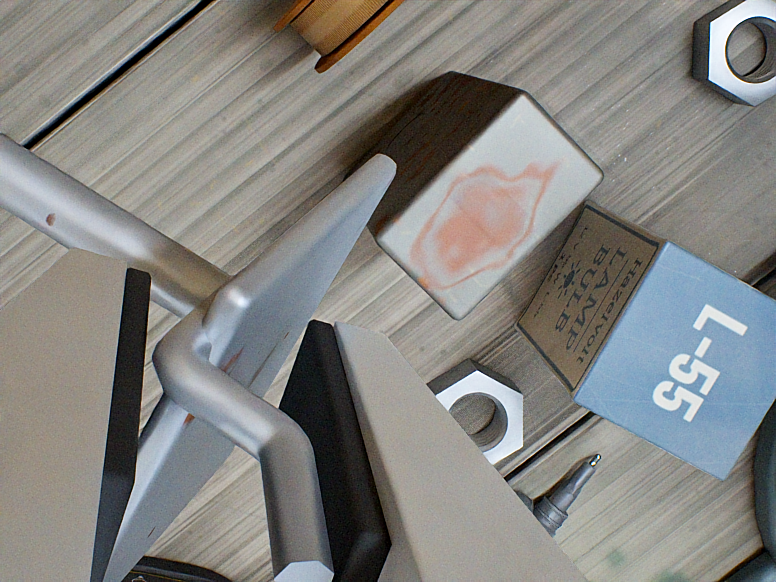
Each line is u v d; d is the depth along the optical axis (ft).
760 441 1.452
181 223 1.370
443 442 0.276
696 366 1.154
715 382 1.158
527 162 1.006
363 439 0.273
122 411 0.245
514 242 1.017
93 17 1.322
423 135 1.178
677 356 1.150
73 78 1.332
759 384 1.162
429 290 1.020
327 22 1.104
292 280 0.300
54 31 1.322
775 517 1.429
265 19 1.337
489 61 1.365
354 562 0.234
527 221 1.015
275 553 0.238
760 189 1.417
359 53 1.352
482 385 1.378
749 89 1.340
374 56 1.354
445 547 0.228
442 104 1.225
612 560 1.487
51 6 1.317
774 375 1.162
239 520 1.440
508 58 1.366
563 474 1.462
